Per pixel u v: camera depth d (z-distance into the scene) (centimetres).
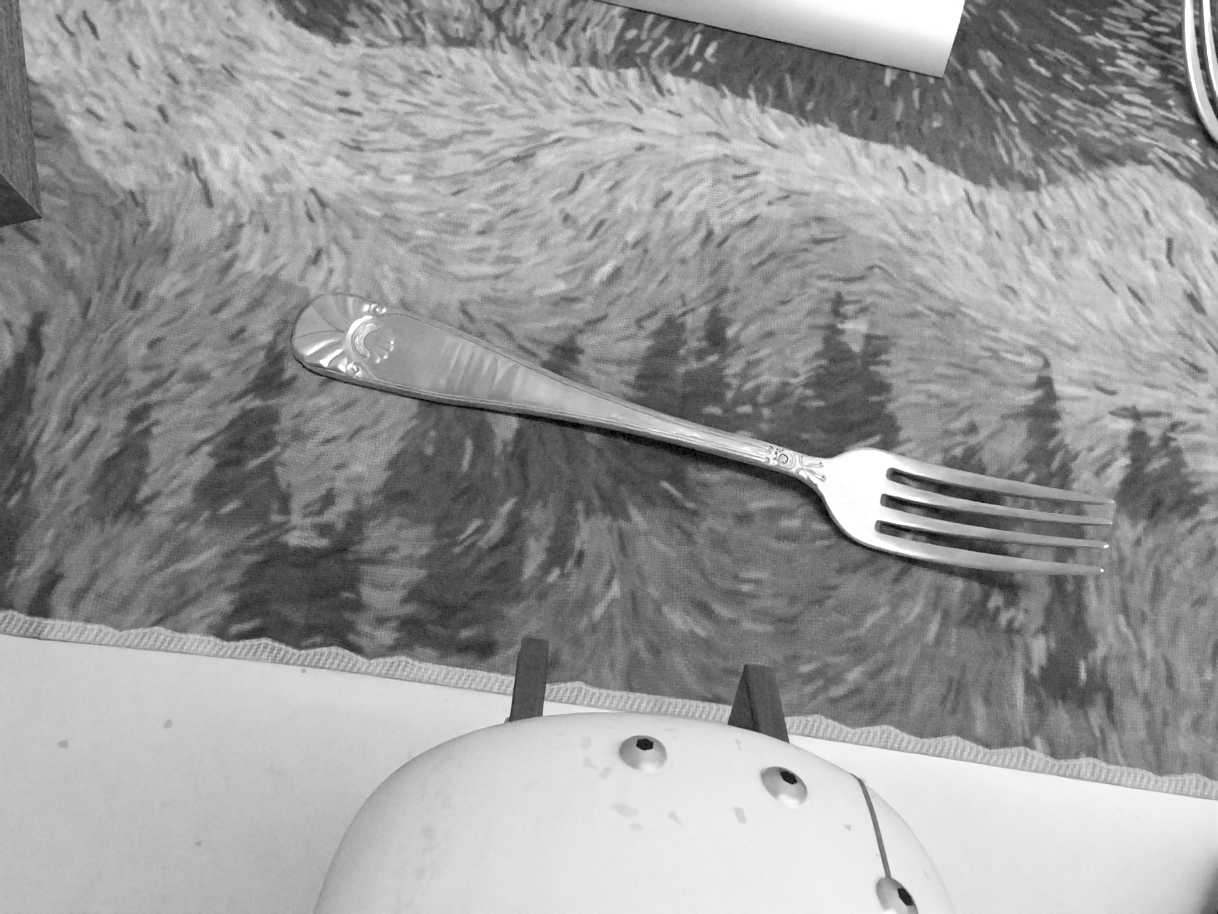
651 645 21.1
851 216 25.5
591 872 8.4
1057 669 21.5
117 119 25.1
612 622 21.3
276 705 20.3
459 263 24.2
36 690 20.1
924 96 27.1
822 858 9.1
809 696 21.0
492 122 25.8
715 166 25.7
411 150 25.4
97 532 21.2
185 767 19.8
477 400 22.6
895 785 20.5
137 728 20.0
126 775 19.6
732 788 9.5
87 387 22.2
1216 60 27.3
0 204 23.0
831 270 24.8
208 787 19.7
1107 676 21.5
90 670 20.3
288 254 24.0
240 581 21.1
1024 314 24.7
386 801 10.0
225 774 19.8
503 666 20.8
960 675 21.3
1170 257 25.6
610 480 22.4
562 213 25.0
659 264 24.6
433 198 24.9
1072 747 20.9
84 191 24.3
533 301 24.0
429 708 20.5
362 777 19.9
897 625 21.6
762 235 25.1
